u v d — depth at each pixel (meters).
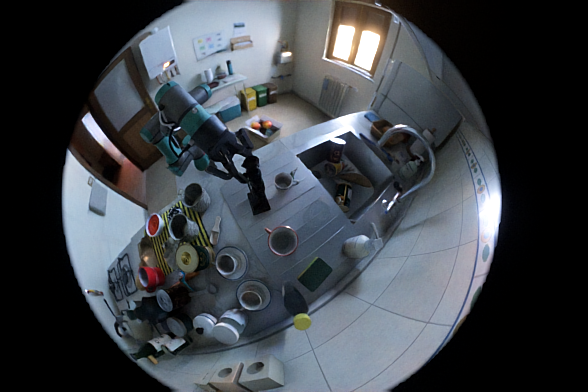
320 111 2.127
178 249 0.282
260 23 0.747
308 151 0.585
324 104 1.838
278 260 0.396
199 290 0.342
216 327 0.204
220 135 0.231
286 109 2.106
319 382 0.051
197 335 0.259
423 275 0.122
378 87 0.984
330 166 0.645
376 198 0.520
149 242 0.372
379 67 0.760
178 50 0.589
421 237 0.212
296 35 1.120
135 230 0.943
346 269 0.384
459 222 0.095
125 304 0.210
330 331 0.177
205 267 0.324
